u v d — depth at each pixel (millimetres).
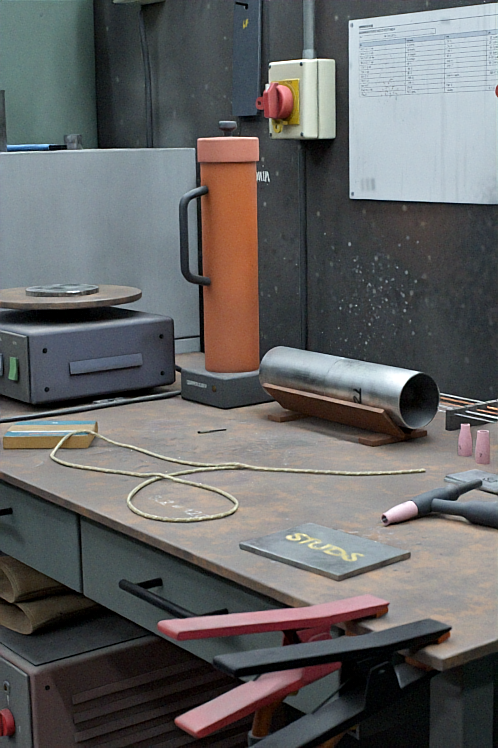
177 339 2575
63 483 1578
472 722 1115
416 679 1044
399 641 1028
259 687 1064
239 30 2428
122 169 2446
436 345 2129
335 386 1804
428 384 1755
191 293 2577
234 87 2455
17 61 2758
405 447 1731
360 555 1267
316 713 1017
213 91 2538
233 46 2447
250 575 1234
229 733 2134
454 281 2079
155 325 2096
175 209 2528
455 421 1825
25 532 1751
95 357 2038
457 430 1825
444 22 2022
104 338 2043
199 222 2630
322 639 1077
